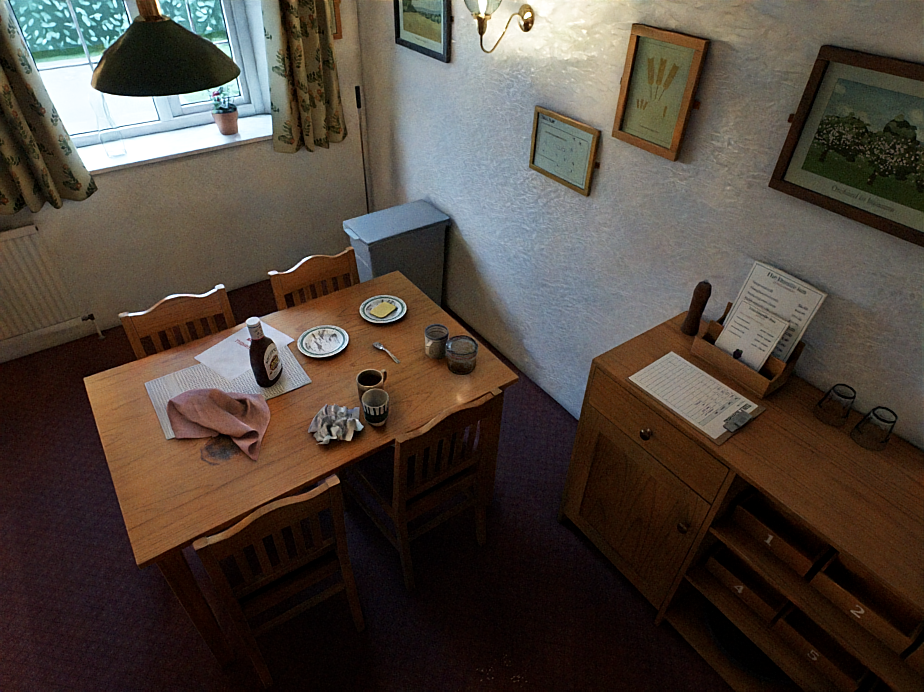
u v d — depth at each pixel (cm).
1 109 246.1
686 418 159.6
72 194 275.3
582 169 216.1
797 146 150.5
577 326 253.6
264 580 159.5
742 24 152.3
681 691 186.8
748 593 170.3
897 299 144.9
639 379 171.7
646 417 168.4
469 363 187.6
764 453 150.8
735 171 168.0
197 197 317.8
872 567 126.3
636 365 177.1
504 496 244.0
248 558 171.0
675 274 199.6
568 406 281.1
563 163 223.2
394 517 189.2
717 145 169.8
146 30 113.6
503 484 248.8
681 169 182.7
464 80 257.7
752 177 164.5
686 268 194.9
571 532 231.1
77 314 307.2
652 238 202.1
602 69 194.1
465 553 223.4
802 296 159.5
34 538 226.0
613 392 176.7
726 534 161.3
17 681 186.5
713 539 176.8
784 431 156.9
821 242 155.2
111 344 317.9
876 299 149.0
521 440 268.1
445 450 177.8
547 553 223.9
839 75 137.0
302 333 209.1
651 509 183.0
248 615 166.6
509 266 280.3
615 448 187.2
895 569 126.0
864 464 148.4
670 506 174.9
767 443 153.5
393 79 307.3
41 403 282.5
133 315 200.7
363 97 342.3
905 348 147.5
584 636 199.8
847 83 136.3
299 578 171.1
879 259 145.1
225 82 119.4
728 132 165.6
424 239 304.9
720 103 164.7
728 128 165.2
